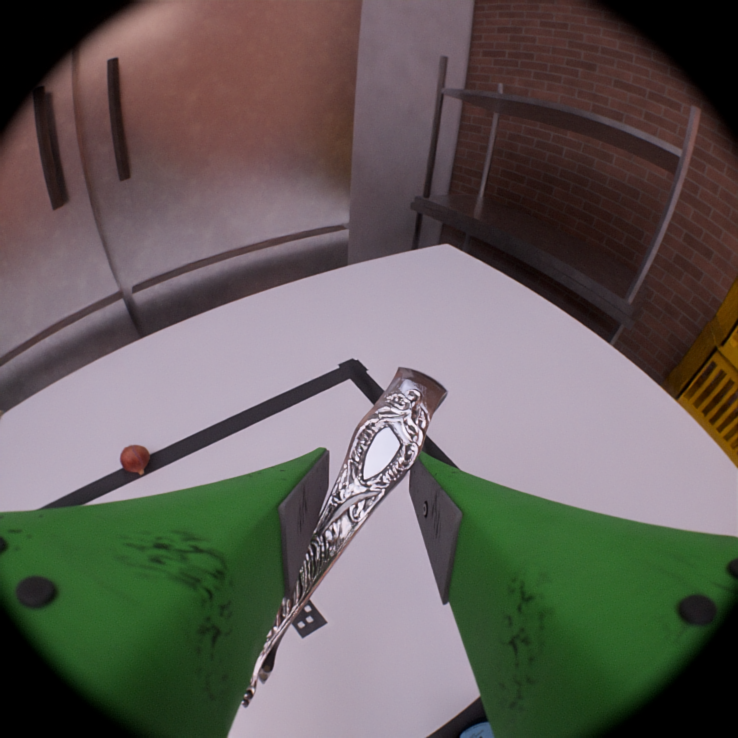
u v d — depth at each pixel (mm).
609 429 419
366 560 282
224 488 51
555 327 626
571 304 1600
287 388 446
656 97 560
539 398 463
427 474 78
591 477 354
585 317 1549
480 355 530
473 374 494
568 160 1186
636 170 898
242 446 370
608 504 321
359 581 265
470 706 159
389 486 88
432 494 69
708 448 375
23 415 331
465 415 431
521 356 538
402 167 1621
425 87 1276
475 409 440
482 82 1274
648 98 600
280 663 193
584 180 1176
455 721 148
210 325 545
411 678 189
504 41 966
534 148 1308
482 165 1650
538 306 687
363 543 296
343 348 518
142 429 366
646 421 432
